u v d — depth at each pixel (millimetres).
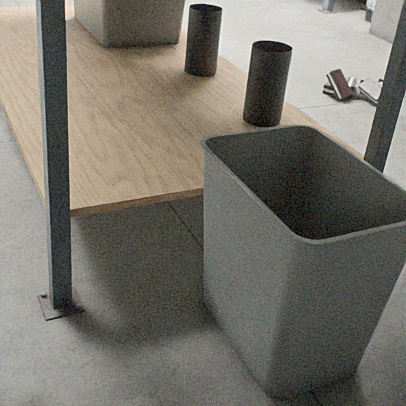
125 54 2031
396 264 981
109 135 1465
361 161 1097
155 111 1621
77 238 1444
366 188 1091
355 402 1081
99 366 1102
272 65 1504
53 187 1074
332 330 1008
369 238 907
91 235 1460
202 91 1785
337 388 1106
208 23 1815
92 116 1556
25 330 1165
